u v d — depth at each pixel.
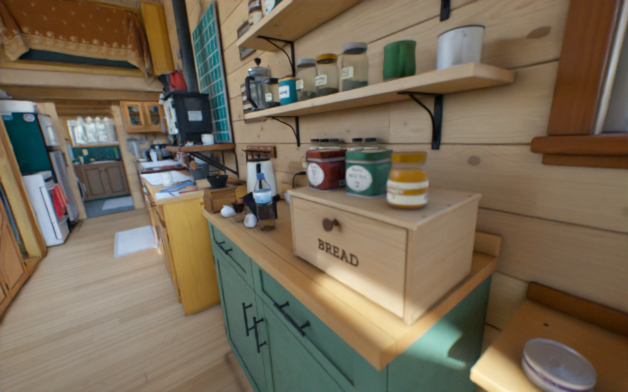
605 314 0.510
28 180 2.994
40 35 2.610
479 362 0.458
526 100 0.557
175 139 2.133
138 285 2.247
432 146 0.739
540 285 0.590
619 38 0.460
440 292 0.498
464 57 0.518
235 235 0.884
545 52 0.519
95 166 5.524
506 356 0.467
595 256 0.517
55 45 2.683
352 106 0.908
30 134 3.295
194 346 1.554
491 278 0.684
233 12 1.619
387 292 0.464
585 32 0.460
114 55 2.973
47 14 2.612
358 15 0.866
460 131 0.676
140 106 4.274
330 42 0.994
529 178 0.579
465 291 0.556
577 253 0.538
